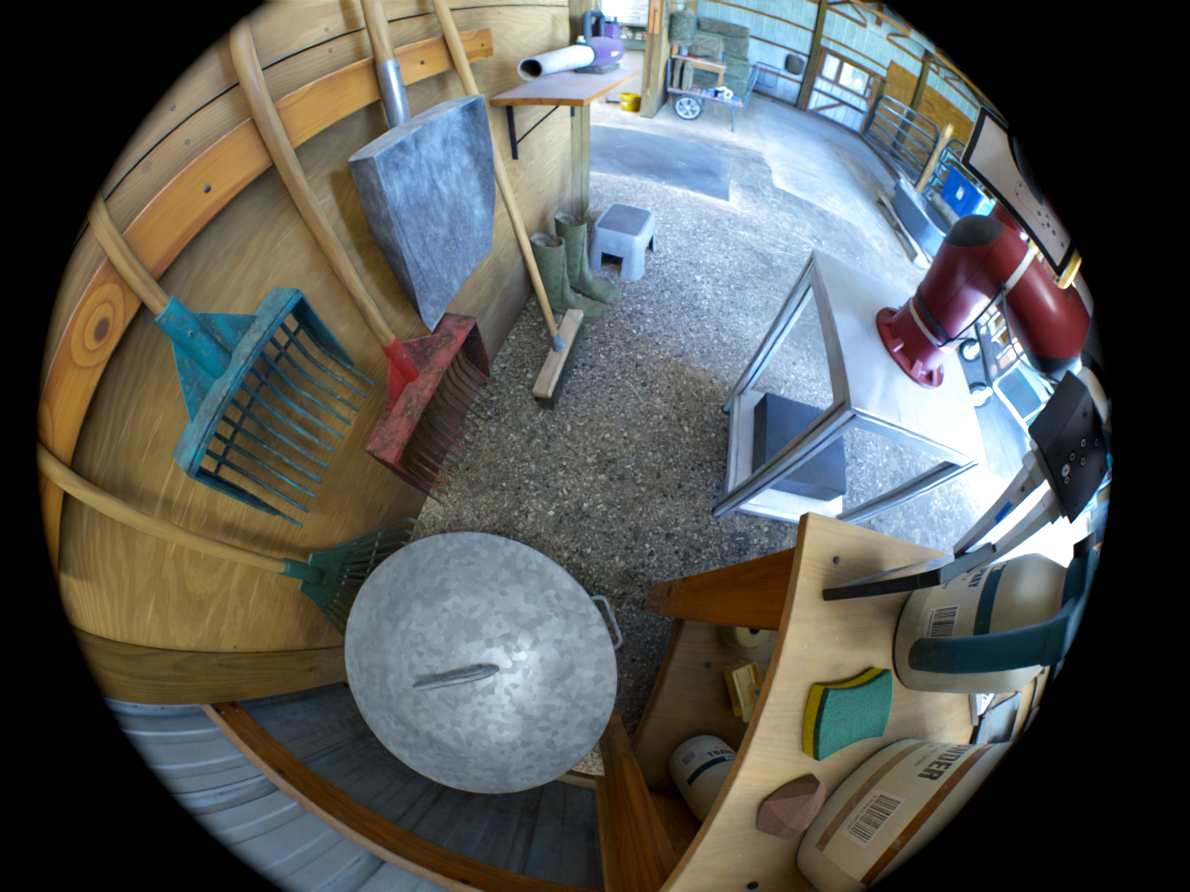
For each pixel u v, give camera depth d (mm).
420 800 478
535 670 438
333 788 342
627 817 354
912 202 1712
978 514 1058
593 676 456
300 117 257
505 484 1202
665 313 1505
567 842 459
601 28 699
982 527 134
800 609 250
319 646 701
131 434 217
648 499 1175
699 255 1691
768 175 2263
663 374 1371
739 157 2394
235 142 191
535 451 1249
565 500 1178
